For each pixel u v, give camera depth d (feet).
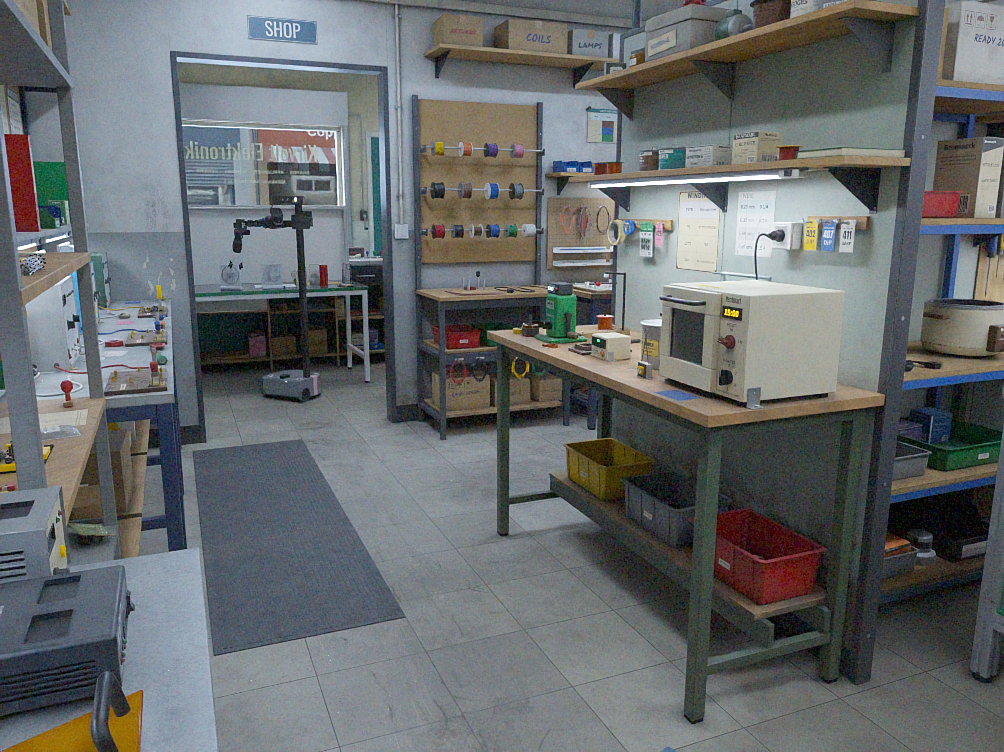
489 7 15.185
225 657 7.692
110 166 13.300
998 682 7.312
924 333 8.801
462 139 15.503
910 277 6.533
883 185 6.569
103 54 12.953
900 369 6.694
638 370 7.357
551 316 9.291
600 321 9.885
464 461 13.692
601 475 9.531
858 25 6.244
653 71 8.609
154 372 6.826
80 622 2.539
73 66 12.824
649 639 8.031
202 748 2.286
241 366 21.914
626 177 8.899
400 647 7.875
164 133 13.521
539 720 6.754
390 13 14.589
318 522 10.977
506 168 15.973
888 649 7.857
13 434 3.391
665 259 9.551
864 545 7.036
